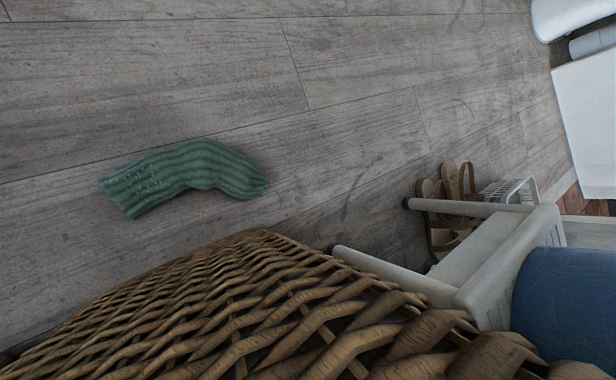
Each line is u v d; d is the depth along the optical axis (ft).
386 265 1.044
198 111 1.171
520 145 2.764
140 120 1.058
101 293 0.969
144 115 1.066
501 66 2.638
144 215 1.049
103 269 0.976
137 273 1.028
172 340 0.424
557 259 0.775
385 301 0.324
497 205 1.206
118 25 1.037
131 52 1.054
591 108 3.139
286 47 1.412
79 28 0.975
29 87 0.900
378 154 1.717
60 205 0.925
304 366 0.255
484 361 0.202
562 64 3.514
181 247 1.110
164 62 1.112
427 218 1.884
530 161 2.867
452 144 2.143
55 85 0.934
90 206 0.966
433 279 0.870
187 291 0.588
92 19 0.996
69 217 0.935
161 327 0.457
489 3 2.577
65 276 0.922
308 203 1.432
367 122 1.682
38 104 0.909
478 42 2.433
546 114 3.155
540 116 3.063
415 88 1.941
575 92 3.189
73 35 0.966
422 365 0.210
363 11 1.713
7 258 0.854
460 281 0.827
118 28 1.036
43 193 0.904
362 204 1.626
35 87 0.907
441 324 0.259
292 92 1.417
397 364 0.214
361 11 1.704
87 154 0.969
